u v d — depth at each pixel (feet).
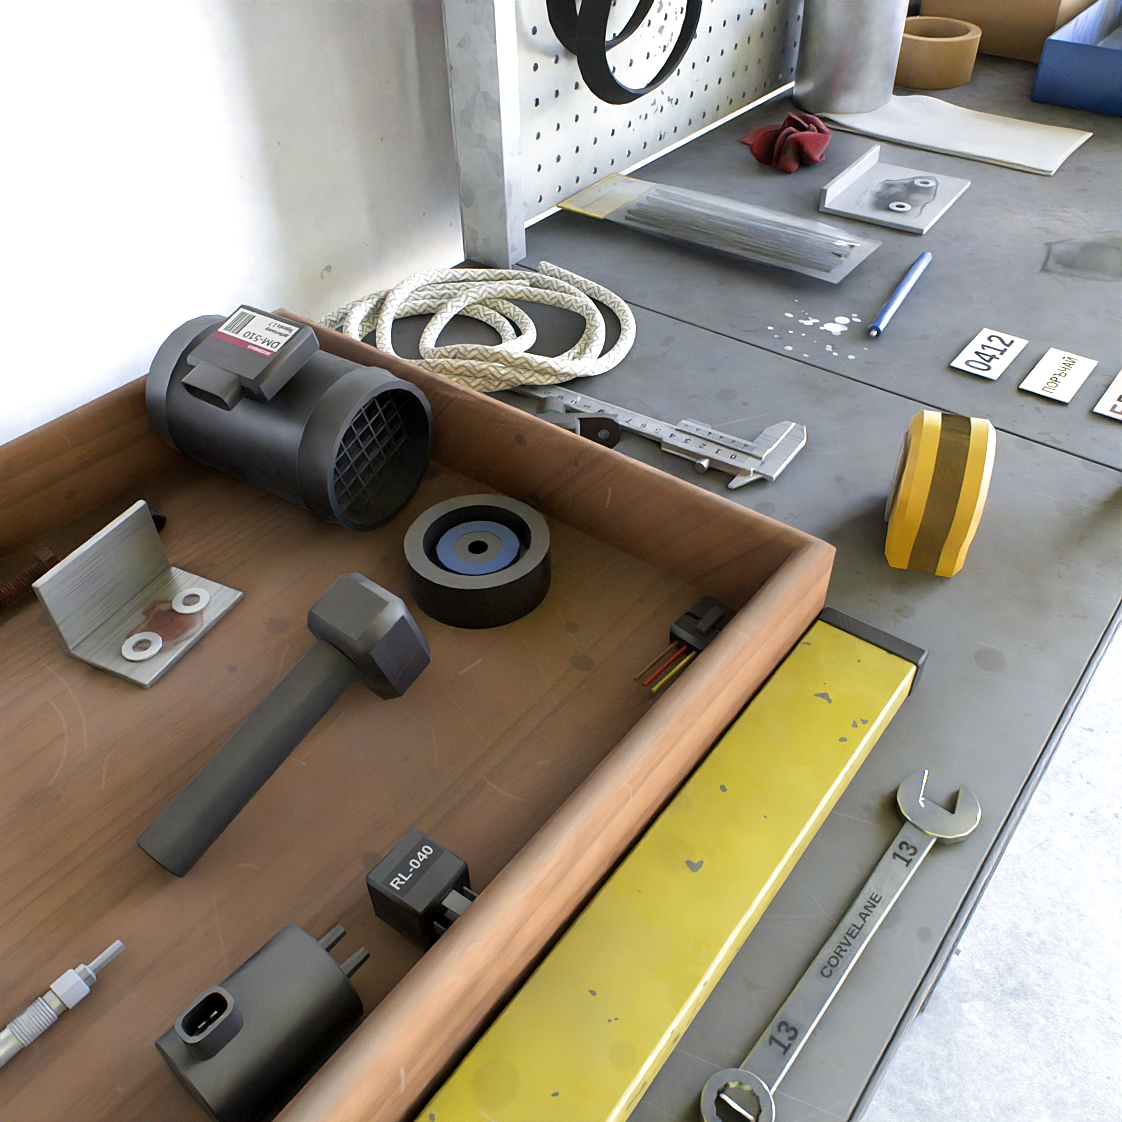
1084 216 2.701
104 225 2.027
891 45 3.193
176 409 1.688
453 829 1.273
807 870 1.250
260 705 1.271
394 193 2.611
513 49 2.237
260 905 1.199
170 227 2.144
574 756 1.355
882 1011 1.118
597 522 1.666
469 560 1.556
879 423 1.983
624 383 2.110
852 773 1.327
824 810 1.262
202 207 2.185
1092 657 1.511
